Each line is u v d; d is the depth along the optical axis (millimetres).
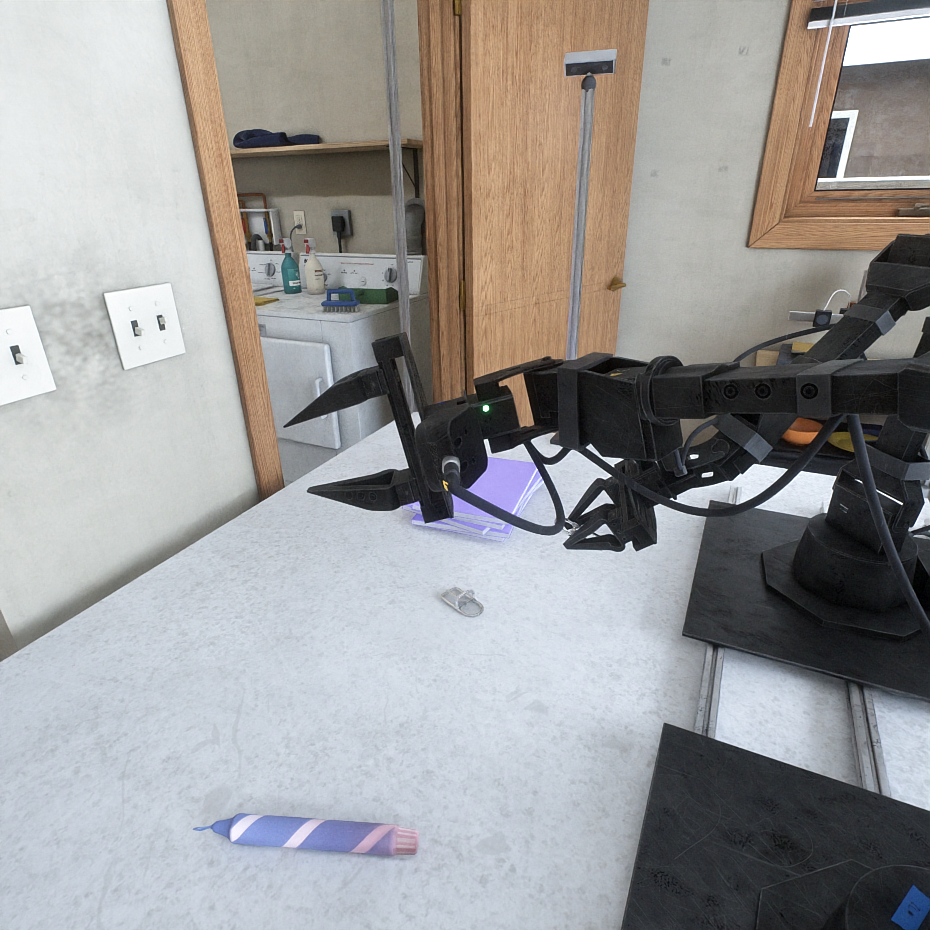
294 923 466
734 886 461
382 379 441
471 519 970
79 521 875
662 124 2271
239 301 1062
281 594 852
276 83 2893
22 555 809
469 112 1649
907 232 2068
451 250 1842
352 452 1317
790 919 432
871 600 736
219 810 553
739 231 2299
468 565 910
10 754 613
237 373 1098
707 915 443
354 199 2957
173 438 1000
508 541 970
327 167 2952
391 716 649
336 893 486
